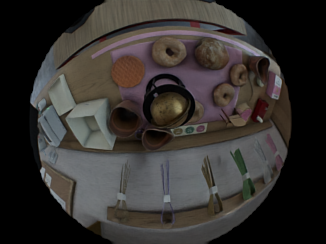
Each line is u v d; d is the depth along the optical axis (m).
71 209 0.144
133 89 0.303
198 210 0.191
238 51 0.202
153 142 0.368
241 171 0.223
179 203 0.235
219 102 0.303
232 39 0.179
